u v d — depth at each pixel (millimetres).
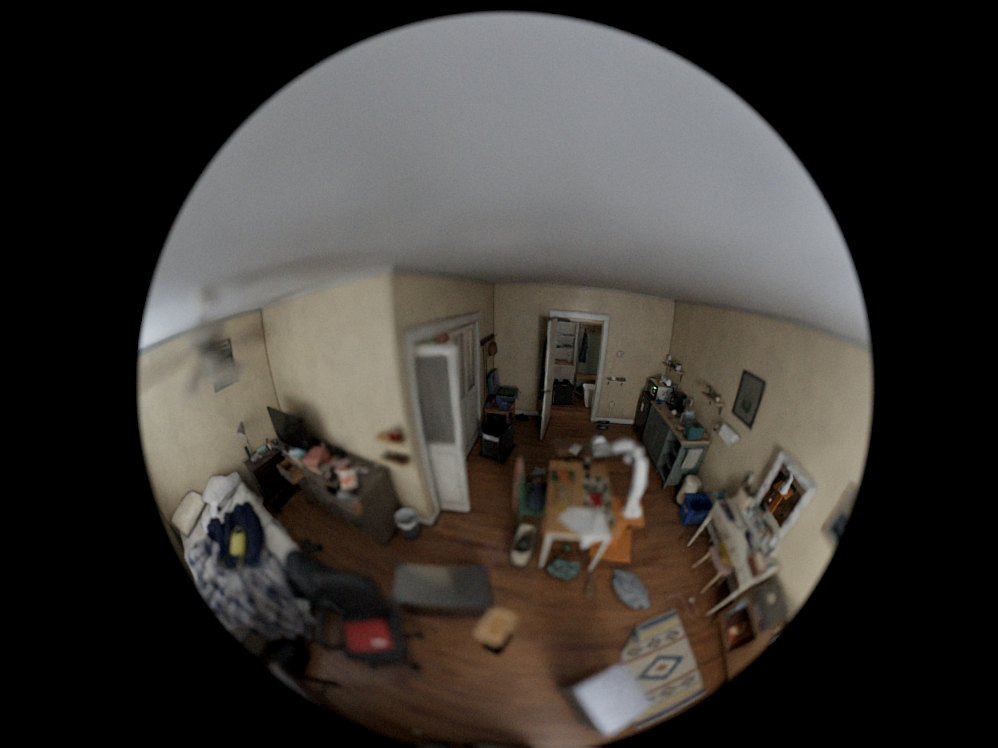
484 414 4444
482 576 1554
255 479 1755
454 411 2131
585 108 134
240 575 511
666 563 1672
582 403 5565
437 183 365
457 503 2566
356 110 100
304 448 2023
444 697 592
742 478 1561
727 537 1185
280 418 1950
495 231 786
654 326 3843
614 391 4445
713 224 336
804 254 165
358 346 1755
